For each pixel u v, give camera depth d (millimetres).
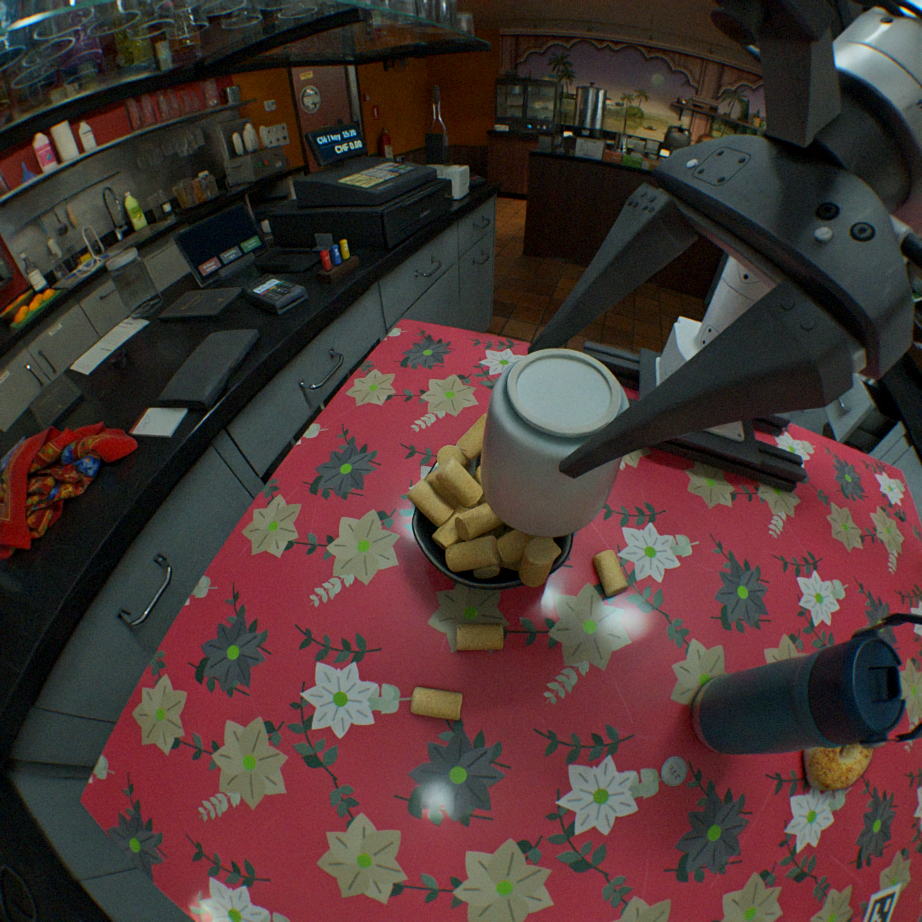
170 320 717
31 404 551
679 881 164
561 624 329
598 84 3205
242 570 365
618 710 273
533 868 192
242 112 1985
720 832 186
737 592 330
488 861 199
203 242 779
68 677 320
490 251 1609
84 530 368
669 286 2625
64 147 940
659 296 2556
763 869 149
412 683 299
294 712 277
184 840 184
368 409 514
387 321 982
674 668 291
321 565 371
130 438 467
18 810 135
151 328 705
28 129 302
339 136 817
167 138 1574
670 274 2548
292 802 225
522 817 222
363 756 256
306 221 853
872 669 119
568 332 195
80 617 351
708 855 174
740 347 94
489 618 336
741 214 96
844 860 119
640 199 151
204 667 295
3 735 185
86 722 343
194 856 176
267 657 308
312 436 486
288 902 164
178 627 319
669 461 445
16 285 1106
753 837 173
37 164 916
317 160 785
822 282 71
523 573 279
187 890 151
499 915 166
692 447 436
